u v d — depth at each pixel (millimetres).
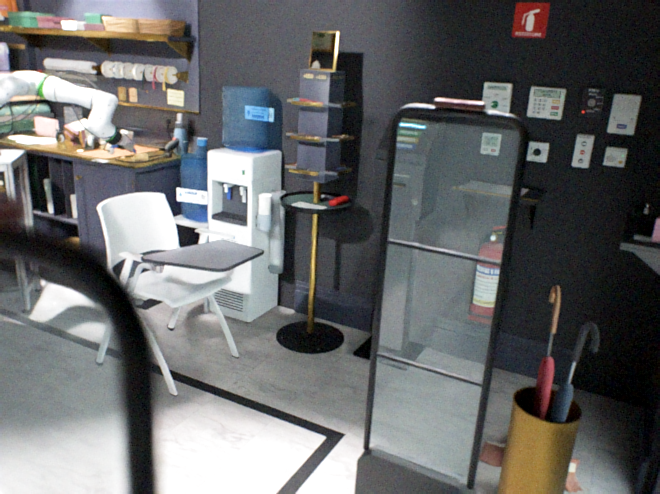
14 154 3482
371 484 2071
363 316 3573
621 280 2860
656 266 2285
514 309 3146
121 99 3990
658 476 2216
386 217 1806
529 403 2188
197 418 2678
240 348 3313
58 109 4376
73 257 396
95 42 3855
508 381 3132
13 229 430
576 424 1998
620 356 2953
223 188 3539
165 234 3188
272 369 3118
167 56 3762
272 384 2980
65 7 4060
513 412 2078
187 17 3615
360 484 2095
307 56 3329
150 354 401
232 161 3324
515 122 1559
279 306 3875
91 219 3661
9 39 4396
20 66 4415
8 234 425
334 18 3197
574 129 2785
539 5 2718
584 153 2749
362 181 3369
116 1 3840
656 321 2834
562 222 2918
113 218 2935
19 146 3759
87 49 4064
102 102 3157
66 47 4152
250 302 3543
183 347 3289
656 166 2667
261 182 3394
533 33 2760
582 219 2871
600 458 2563
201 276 3070
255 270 3519
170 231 3194
